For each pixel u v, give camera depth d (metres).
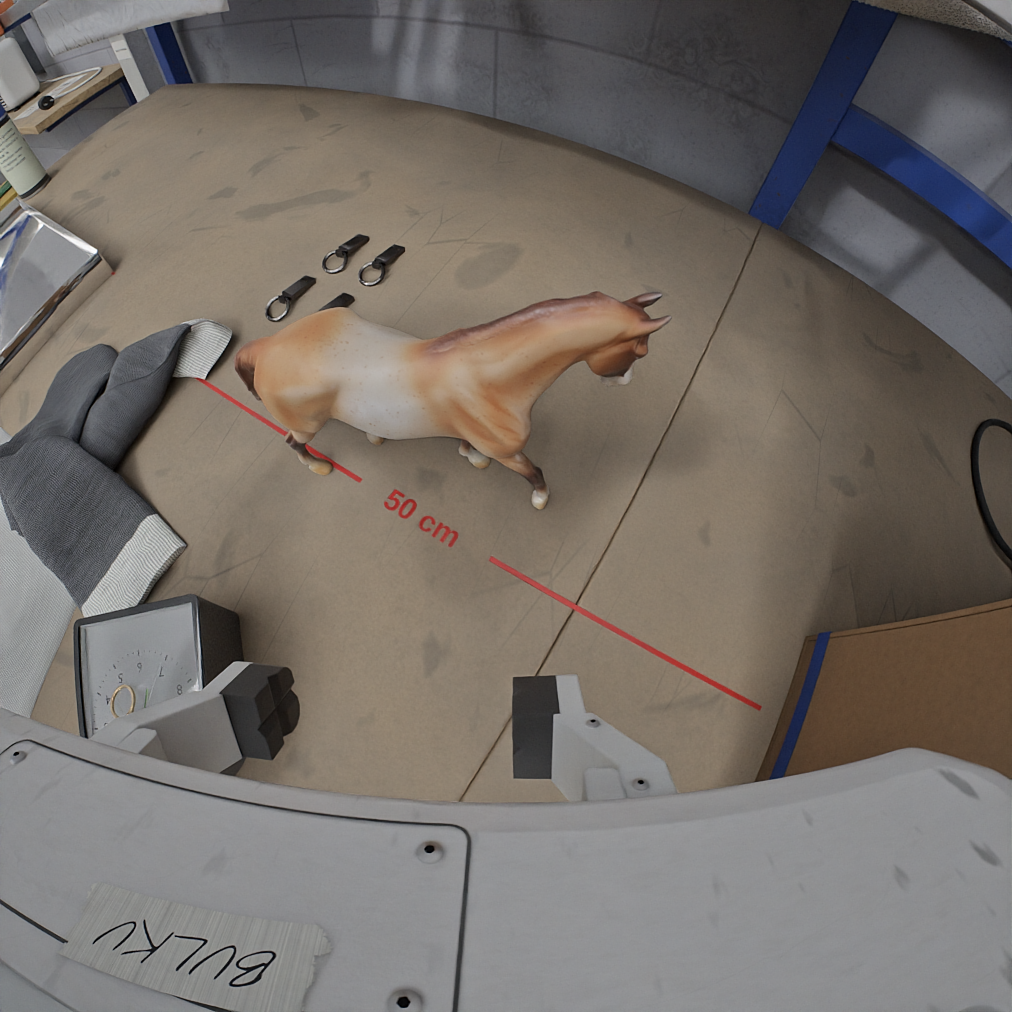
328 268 0.352
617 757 0.068
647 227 0.393
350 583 0.266
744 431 0.318
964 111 0.220
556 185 0.408
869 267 0.431
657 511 0.293
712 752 0.243
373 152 0.422
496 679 0.253
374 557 0.272
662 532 0.288
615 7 0.318
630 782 0.062
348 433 0.299
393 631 0.258
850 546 0.293
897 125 0.279
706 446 0.312
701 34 0.308
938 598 0.283
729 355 0.343
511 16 0.369
